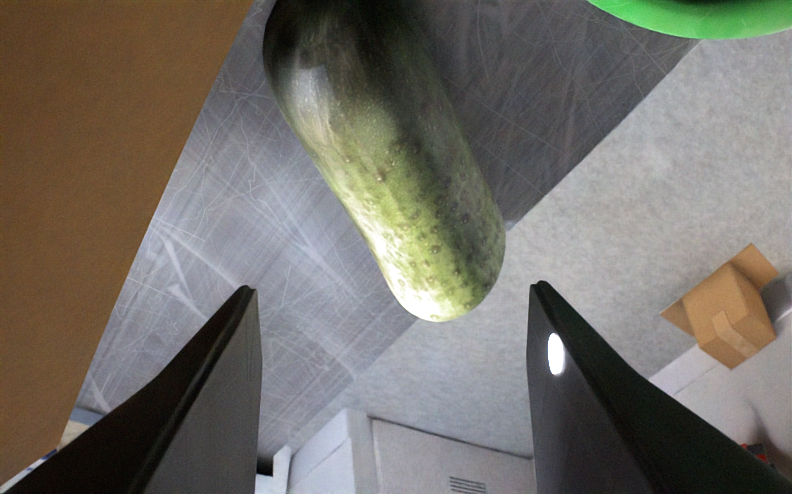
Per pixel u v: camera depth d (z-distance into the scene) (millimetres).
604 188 1659
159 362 363
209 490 75
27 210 137
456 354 2124
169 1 125
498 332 2066
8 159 119
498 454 2676
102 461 59
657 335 2228
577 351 79
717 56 1395
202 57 149
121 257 194
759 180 1716
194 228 292
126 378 370
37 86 112
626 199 1700
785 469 1930
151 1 120
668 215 1771
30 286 162
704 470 56
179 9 129
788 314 2059
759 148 1625
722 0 225
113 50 122
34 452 261
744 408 2110
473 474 2520
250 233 299
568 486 79
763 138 1600
